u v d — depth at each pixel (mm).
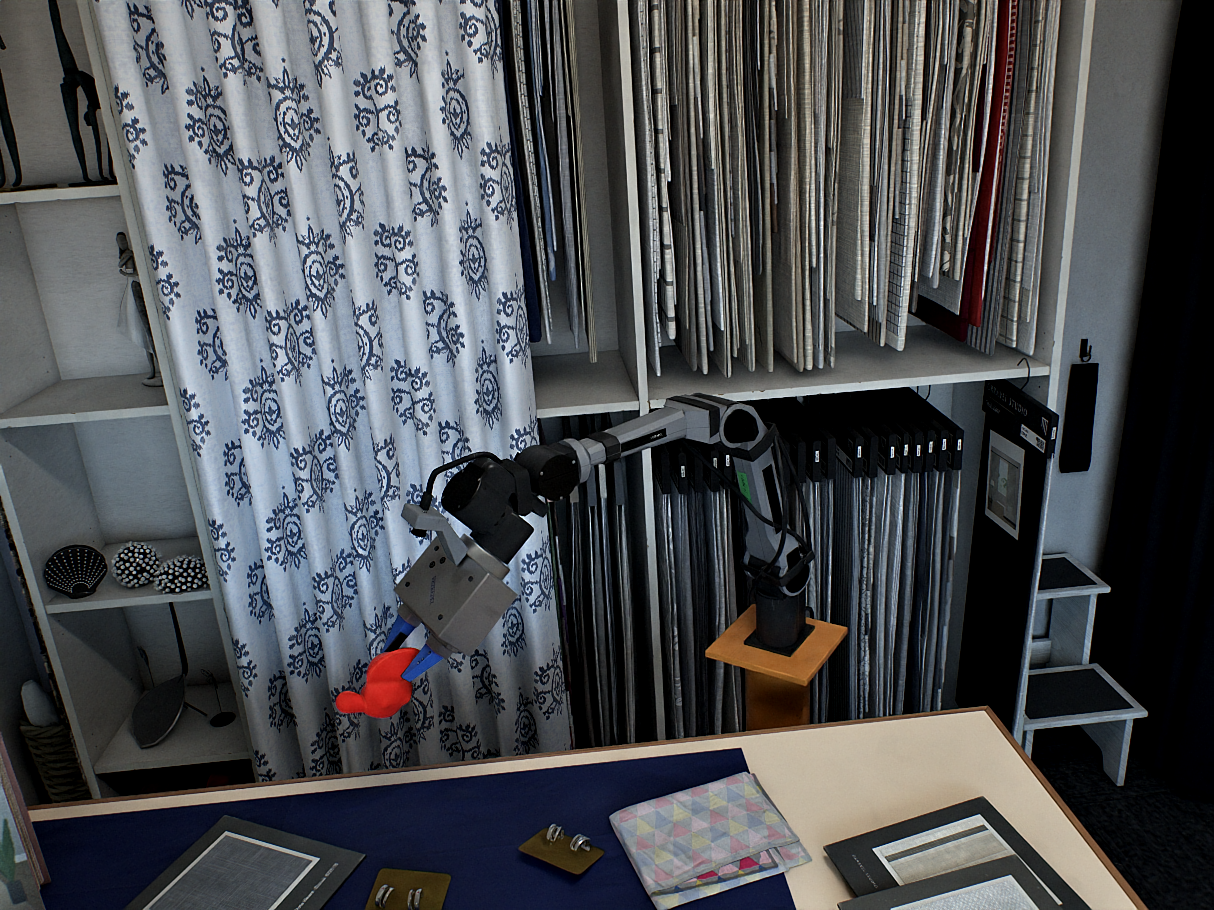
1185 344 2103
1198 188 2059
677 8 1654
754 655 1400
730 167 1752
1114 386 2407
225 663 2285
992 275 1888
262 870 1006
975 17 1699
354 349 1742
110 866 1034
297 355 1699
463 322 1643
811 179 1776
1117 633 2446
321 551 1762
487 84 1535
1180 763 2231
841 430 2038
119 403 1807
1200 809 2229
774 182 1776
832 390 1872
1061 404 2411
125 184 1634
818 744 1158
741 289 1853
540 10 2003
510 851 1019
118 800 1141
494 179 1579
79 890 1003
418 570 1082
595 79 2058
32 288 1942
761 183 1805
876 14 1705
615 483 1920
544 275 1808
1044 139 1787
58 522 1965
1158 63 2149
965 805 1020
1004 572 2038
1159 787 2308
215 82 1573
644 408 1848
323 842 1050
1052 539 2540
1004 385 1959
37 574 1869
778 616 1392
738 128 1724
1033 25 1712
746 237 1794
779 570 1359
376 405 1678
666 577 2047
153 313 1710
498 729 1935
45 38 1810
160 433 2084
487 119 1547
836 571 2174
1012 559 1997
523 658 1968
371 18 1487
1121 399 2420
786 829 1021
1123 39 2125
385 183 1584
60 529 1970
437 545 1088
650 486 1904
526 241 1768
